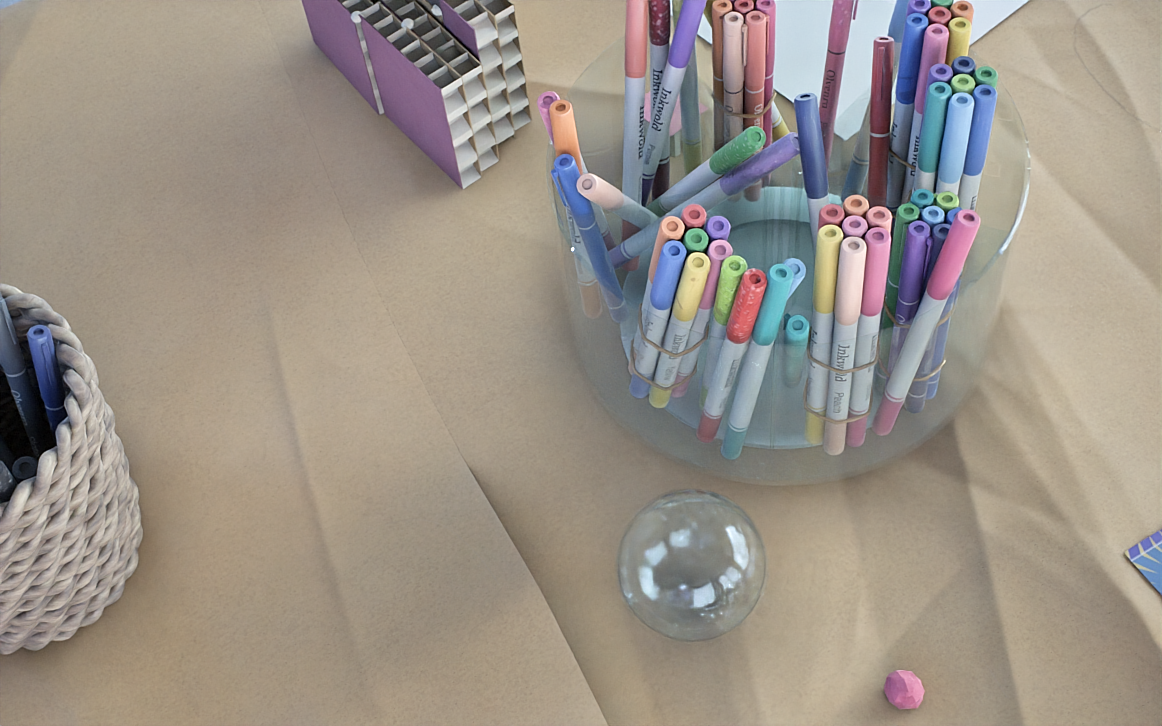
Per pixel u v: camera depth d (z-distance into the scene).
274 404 0.973
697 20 0.882
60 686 0.877
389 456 0.945
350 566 0.900
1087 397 0.928
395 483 0.934
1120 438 0.911
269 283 1.027
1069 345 0.949
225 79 1.137
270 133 1.103
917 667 0.843
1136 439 0.909
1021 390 0.934
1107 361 0.941
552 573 0.892
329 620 0.880
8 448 0.896
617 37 1.128
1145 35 1.087
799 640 0.857
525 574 0.865
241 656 0.876
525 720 0.821
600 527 0.906
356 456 0.946
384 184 1.067
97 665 0.883
